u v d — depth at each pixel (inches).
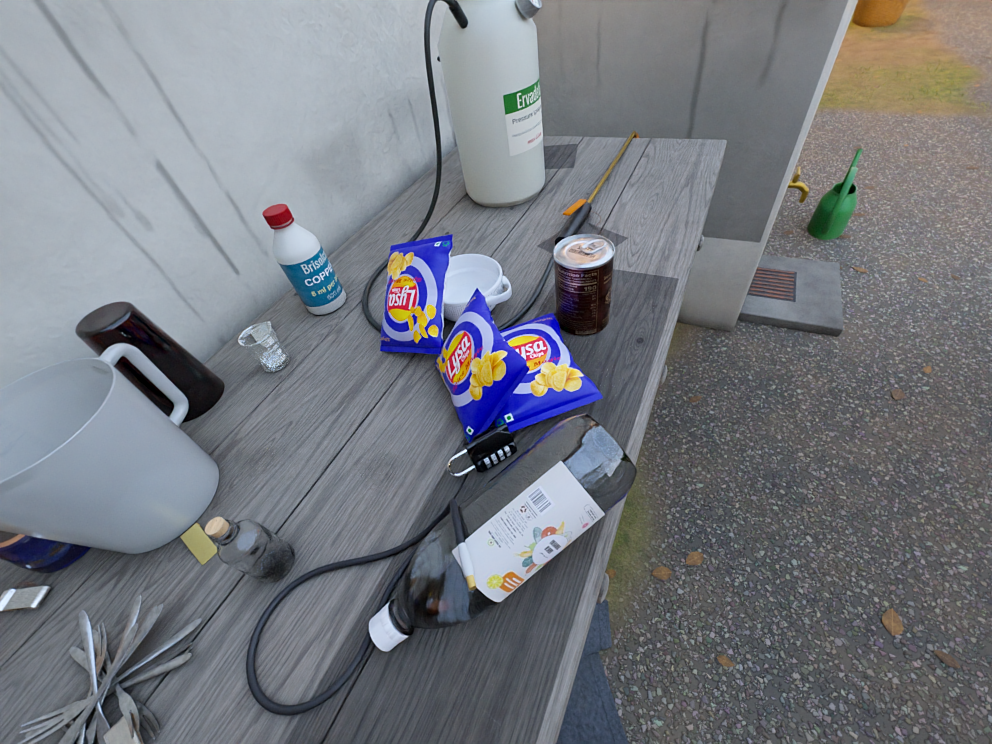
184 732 13.41
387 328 23.09
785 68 41.65
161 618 15.89
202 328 26.57
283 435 21.07
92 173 20.26
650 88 47.63
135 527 16.39
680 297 23.79
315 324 26.89
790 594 41.96
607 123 52.17
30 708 14.47
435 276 21.40
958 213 78.10
